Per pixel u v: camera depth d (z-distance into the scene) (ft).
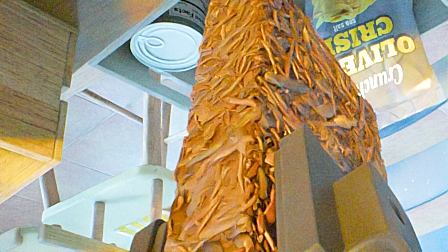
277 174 0.340
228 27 0.476
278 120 0.397
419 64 2.379
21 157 1.504
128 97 6.000
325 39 2.559
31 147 1.354
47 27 1.504
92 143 6.629
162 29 2.533
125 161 7.051
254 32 0.446
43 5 1.493
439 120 7.158
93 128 6.387
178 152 7.032
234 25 0.472
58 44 1.515
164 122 5.702
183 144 0.392
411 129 7.256
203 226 0.323
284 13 0.506
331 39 2.543
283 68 0.453
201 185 0.350
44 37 1.486
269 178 0.350
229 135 0.367
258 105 0.383
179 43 2.621
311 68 0.508
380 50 2.457
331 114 0.502
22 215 7.904
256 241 0.310
